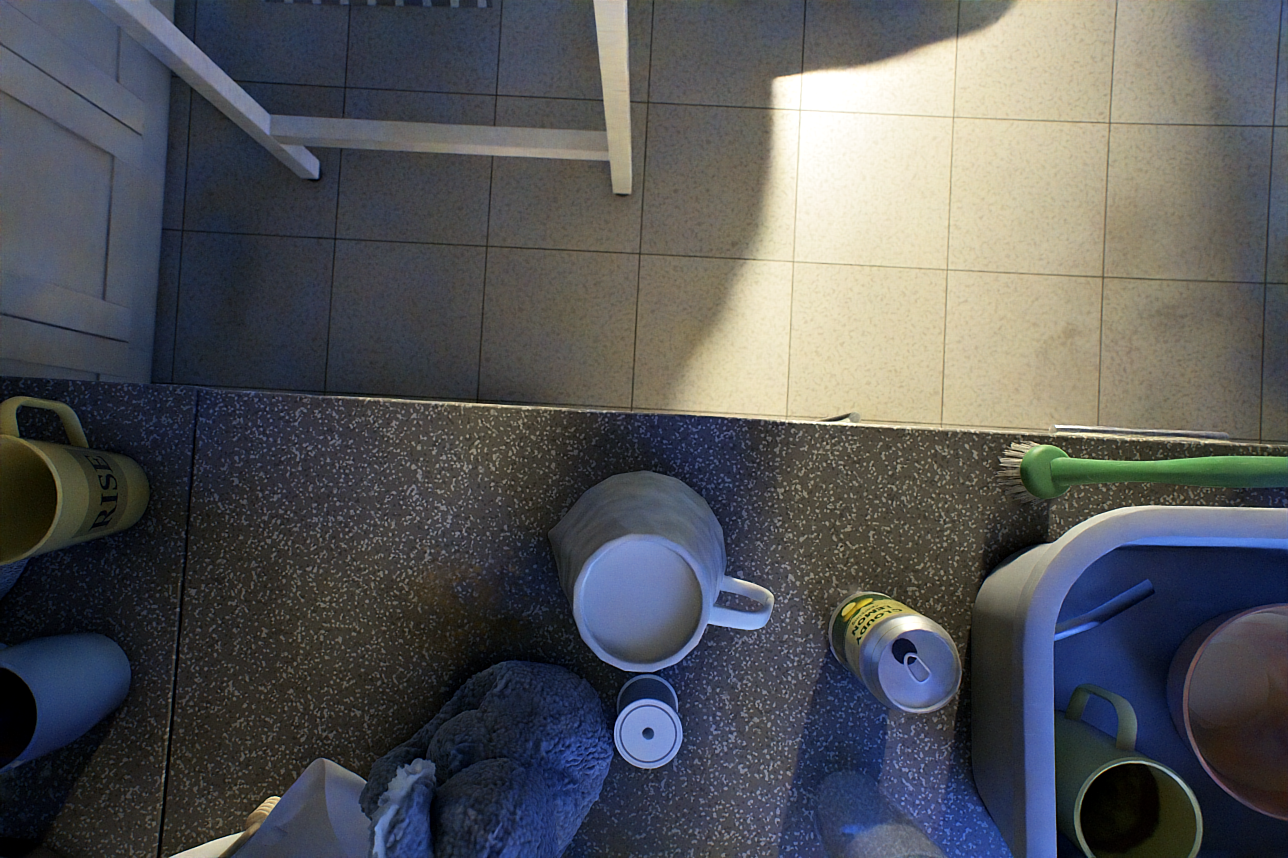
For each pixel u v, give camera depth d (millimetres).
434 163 1514
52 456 488
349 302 1504
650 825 571
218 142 1517
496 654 576
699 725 573
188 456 582
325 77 1521
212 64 1126
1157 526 429
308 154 1445
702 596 385
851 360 1496
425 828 397
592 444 582
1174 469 549
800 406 1493
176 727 575
